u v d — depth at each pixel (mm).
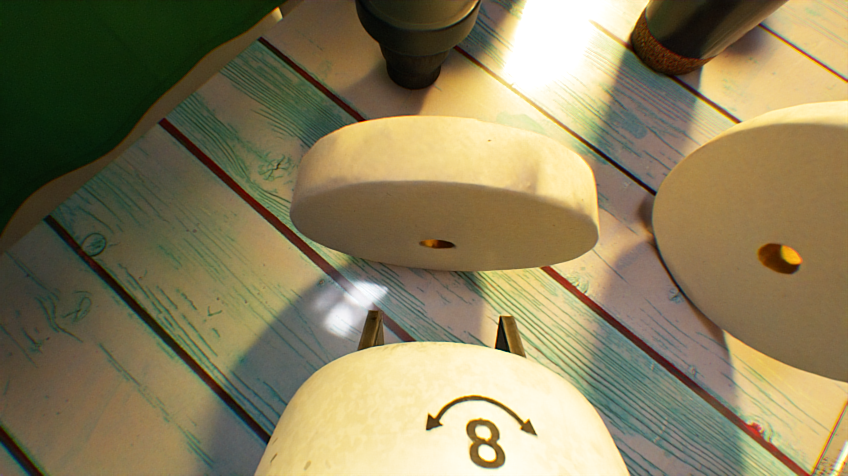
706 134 289
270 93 284
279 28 299
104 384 230
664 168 281
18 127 216
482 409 57
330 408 62
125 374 232
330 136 130
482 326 247
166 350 236
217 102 281
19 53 192
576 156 128
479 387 61
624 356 246
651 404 239
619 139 285
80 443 222
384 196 122
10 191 245
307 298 248
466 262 217
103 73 235
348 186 118
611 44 307
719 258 216
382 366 67
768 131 165
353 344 241
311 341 241
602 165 279
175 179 265
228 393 232
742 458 233
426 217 140
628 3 318
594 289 256
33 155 237
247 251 254
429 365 65
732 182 190
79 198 259
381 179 111
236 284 248
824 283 171
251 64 290
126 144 415
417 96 288
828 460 229
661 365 245
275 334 241
